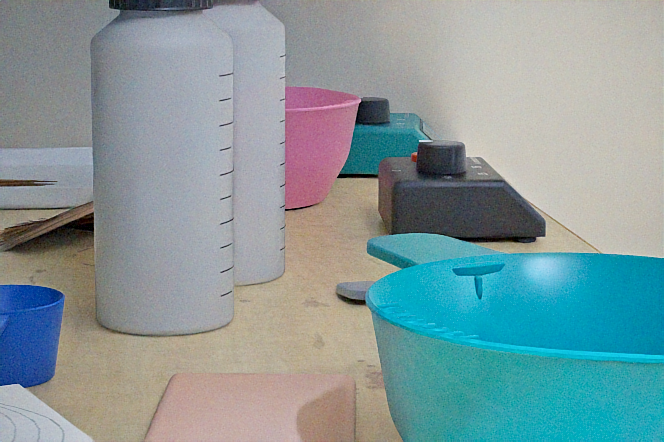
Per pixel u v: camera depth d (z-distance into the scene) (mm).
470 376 426
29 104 1170
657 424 414
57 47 1165
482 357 421
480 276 524
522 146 1218
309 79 1191
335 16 1185
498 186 868
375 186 1063
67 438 434
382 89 1198
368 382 611
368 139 1085
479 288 524
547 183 1225
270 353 652
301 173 954
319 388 560
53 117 1173
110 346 661
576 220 1233
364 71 1194
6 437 434
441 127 1208
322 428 516
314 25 1184
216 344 665
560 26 1206
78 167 1117
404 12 1190
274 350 656
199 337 676
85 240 879
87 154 1132
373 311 456
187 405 539
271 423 521
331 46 1188
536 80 1211
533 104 1214
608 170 1229
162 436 507
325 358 645
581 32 1209
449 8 1194
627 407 413
